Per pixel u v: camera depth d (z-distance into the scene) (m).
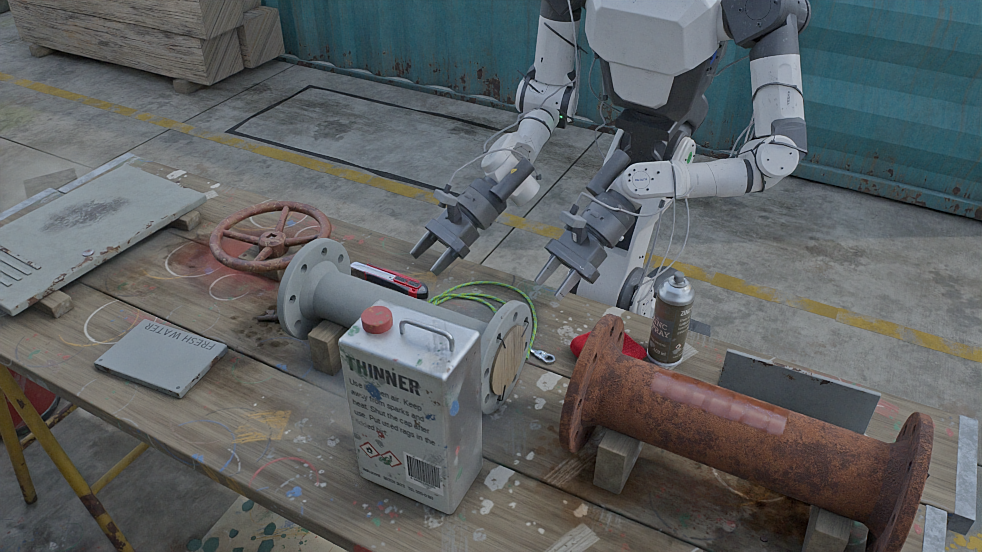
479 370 1.044
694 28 1.413
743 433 1.021
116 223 1.663
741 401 1.050
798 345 2.535
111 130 3.876
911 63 2.970
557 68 1.672
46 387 1.362
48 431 1.654
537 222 3.150
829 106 3.193
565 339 1.426
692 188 1.398
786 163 1.369
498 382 1.207
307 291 1.322
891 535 0.903
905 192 3.223
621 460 1.095
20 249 1.582
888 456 0.968
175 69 4.219
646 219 1.706
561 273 2.866
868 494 0.956
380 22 4.176
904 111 3.064
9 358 1.384
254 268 1.485
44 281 1.491
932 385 2.377
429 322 1.025
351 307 1.292
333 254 1.379
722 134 3.576
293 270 1.289
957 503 1.118
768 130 1.397
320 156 3.625
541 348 1.405
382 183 3.414
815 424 1.017
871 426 1.246
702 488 1.147
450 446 1.021
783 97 1.378
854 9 2.947
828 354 2.498
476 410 1.077
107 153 3.669
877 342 2.545
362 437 1.096
